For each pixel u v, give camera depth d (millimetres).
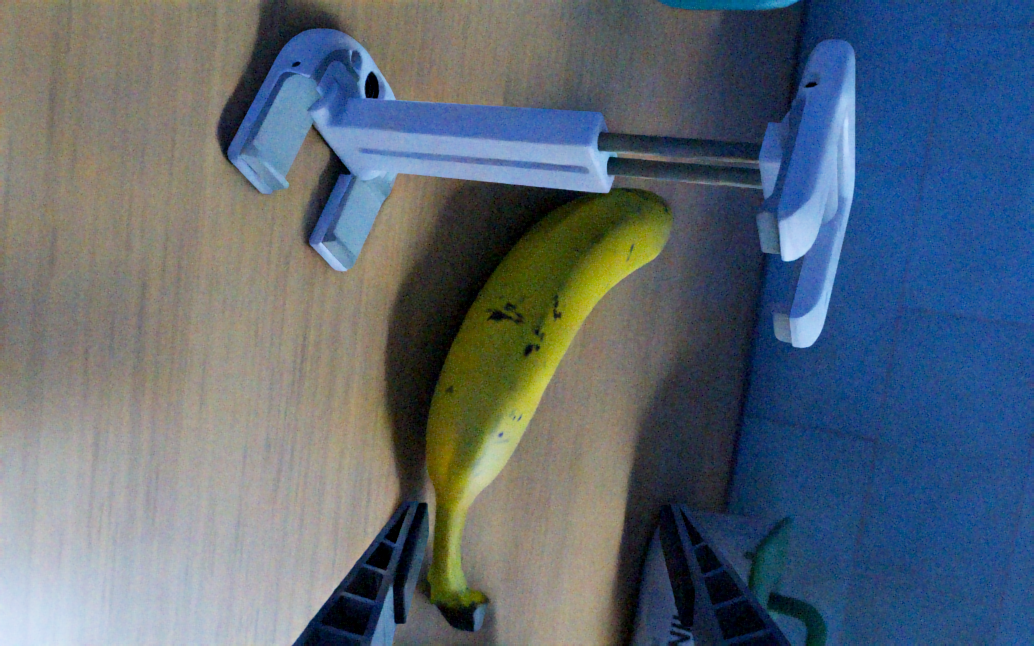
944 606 647
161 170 159
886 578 663
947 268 634
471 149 177
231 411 185
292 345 199
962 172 627
